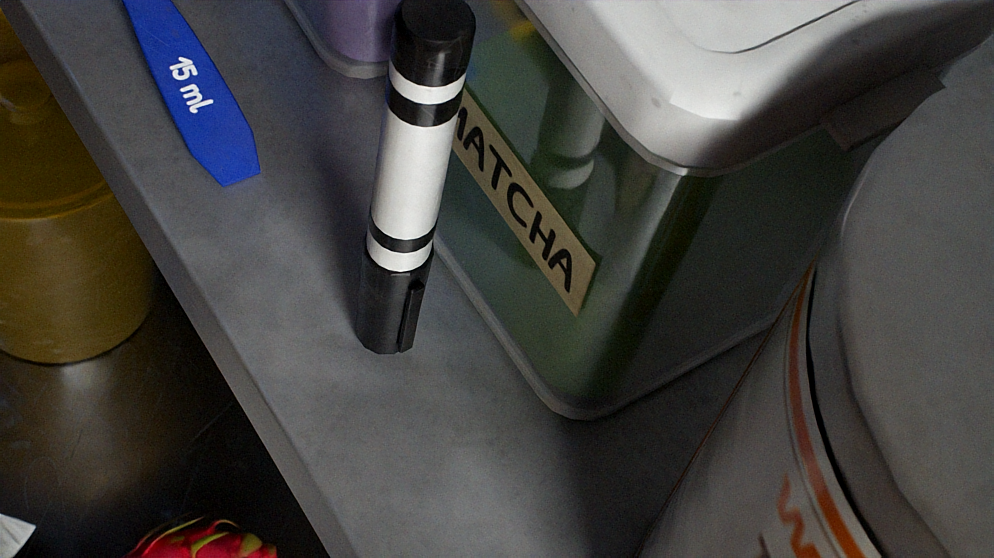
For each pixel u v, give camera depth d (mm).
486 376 430
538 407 427
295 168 455
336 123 465
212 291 431
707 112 298
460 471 415
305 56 476
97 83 460
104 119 454
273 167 454
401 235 373
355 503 406
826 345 253
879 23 312
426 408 422
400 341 418
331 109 468
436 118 334
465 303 441
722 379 440
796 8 314
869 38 310
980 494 236
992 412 245
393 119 338
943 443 240
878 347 247
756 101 299
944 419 242
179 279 446
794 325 277
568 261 370
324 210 449
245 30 478
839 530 257
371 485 409
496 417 424
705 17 309
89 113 456
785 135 316
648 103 304
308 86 471
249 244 440
